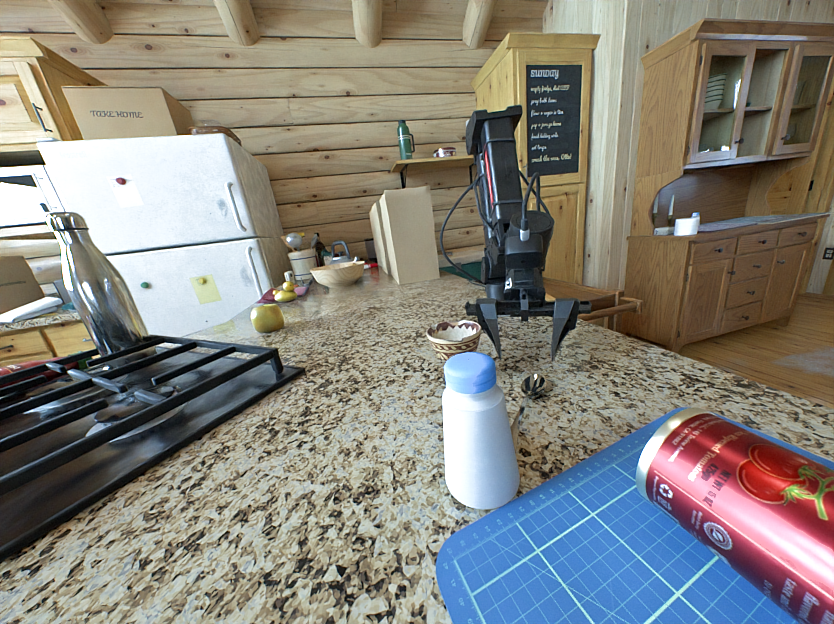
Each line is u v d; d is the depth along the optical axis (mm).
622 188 2030
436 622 155
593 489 214
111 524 240
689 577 158
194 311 1556
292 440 314
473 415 195
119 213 1367
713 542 147
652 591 154
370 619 159
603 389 331
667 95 1742
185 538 219
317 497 240
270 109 2034
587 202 2250
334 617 162
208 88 1920
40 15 1647
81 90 1339
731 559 142
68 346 1610
